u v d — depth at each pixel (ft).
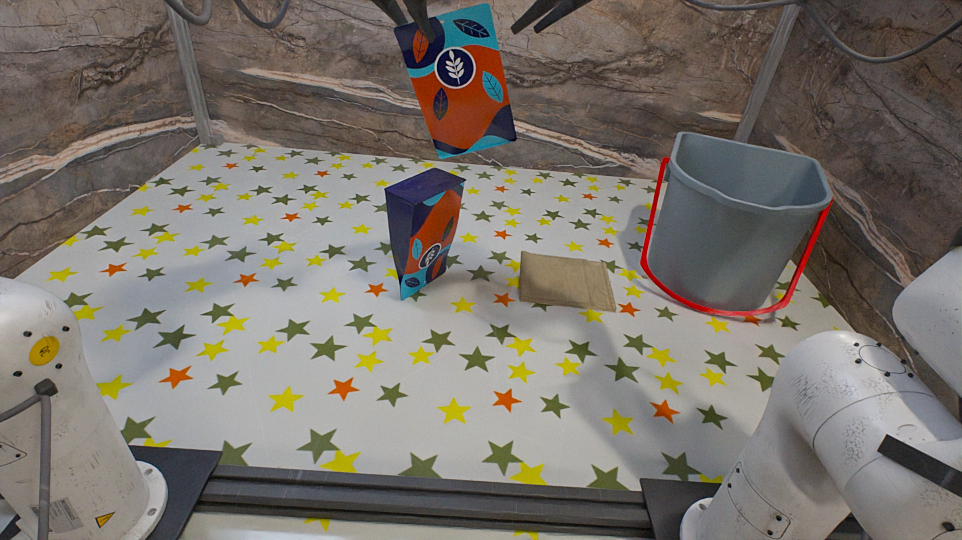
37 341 1.229
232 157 4.716
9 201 2.935
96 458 1.506
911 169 2.975
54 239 3.274
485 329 2.998
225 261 3.338
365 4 4.273
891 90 3.166
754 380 2.837
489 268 3.543
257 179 4.382
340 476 1.991
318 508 1.954
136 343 2.659
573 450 2.342
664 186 5.044
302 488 1.935
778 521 1.487
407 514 1.966
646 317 3.232
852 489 1.148
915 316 1.182
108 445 1.550
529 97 4.699
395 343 2.831
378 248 3.633
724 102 4.699
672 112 4.759
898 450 1.073
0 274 2.915
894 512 1.057
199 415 2.322
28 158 3.037
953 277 1.132
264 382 2.517
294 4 4.281
